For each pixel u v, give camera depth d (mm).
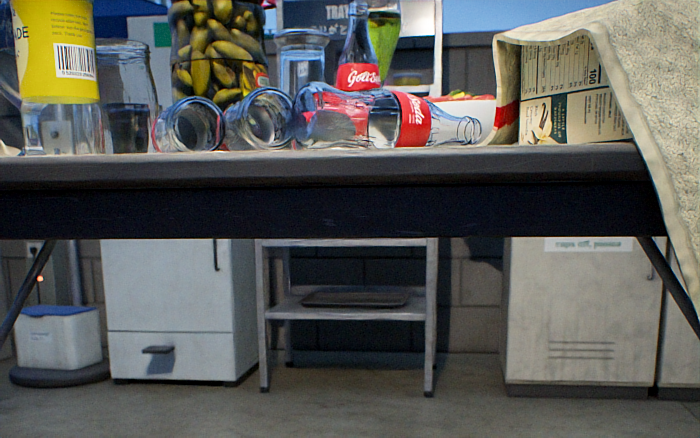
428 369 2601
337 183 551
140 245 2694
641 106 508
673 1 517
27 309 2904
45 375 2815
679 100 506
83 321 2868
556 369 2539
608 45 505
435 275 2934
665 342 2465
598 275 2447
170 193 586
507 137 652
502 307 2869
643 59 508
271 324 3417
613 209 541
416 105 646
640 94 508
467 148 531
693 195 507
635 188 535
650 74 507
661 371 2490
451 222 559
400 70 3081
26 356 2891
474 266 3222
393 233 568
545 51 582
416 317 2565
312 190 569
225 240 2643
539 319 2508
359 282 3311
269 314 2639
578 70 561
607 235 546
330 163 544
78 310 2860
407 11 2733
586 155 517
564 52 569
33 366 2891
